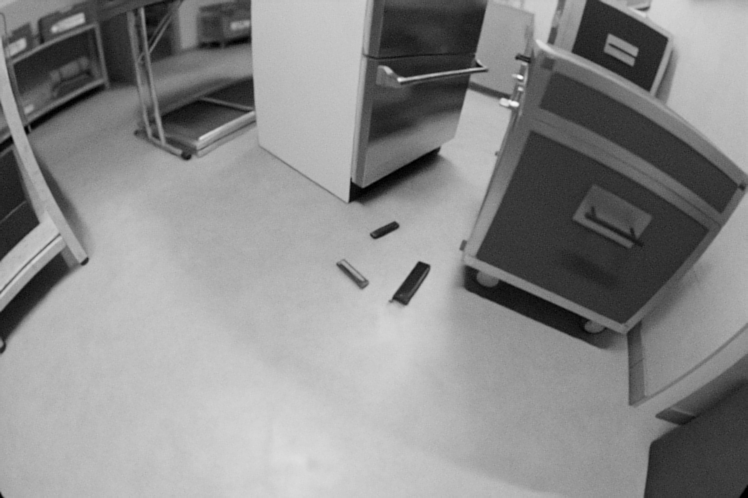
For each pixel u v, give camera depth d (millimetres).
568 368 639
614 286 533
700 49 505
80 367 470
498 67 2074
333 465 463
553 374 628
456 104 1115
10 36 777
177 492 357
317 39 740
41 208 626
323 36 721
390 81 677
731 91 370
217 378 553
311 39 754
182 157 1123
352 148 869
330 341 660
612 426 508
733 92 361
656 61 761
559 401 574
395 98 802
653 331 596
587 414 542
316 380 588
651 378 516
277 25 810
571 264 565
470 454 492
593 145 420
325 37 719
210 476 401
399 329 701
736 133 368
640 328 655
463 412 560
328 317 705
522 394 591
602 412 541
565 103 404
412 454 491
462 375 625
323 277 789
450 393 592
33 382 382
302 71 845
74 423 370
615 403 554
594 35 862
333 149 927
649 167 373
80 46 1703
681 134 308
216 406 509
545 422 537
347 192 984
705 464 225
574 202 491
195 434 455
